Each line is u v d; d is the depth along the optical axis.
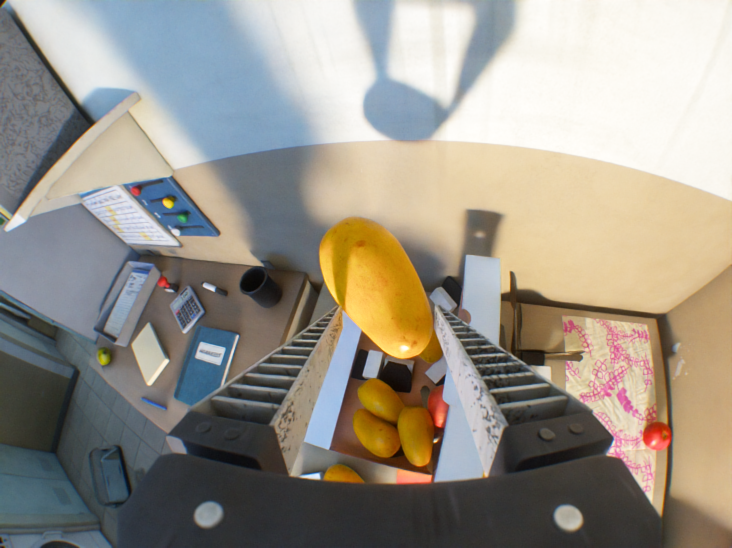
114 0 0.139
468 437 0.239
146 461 1.162
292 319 0.674
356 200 0.438
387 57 0.225
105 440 1.260
